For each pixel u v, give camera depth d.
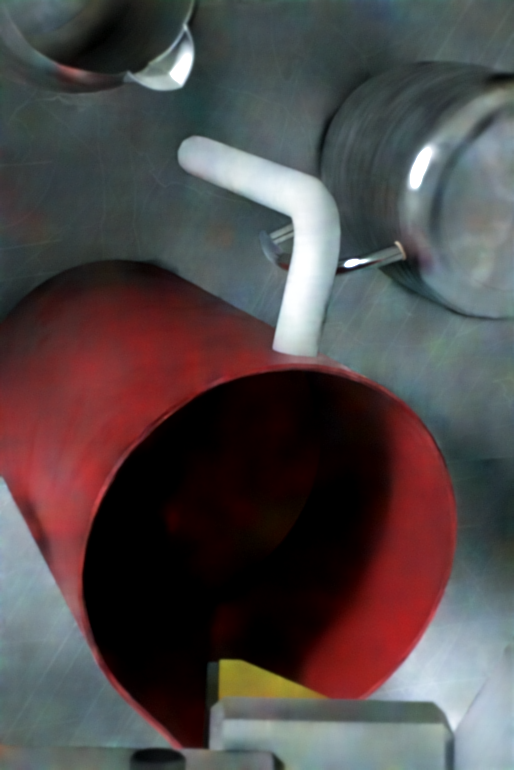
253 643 0.521
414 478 0.491
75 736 0.632
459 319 0.639
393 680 0.675
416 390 0.641
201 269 0.598
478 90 0.526
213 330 0.481
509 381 0.654
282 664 0.507
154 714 0.466
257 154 0.593
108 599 0.541
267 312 0.611
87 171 0.573
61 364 0.508
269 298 0.610
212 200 0.592
